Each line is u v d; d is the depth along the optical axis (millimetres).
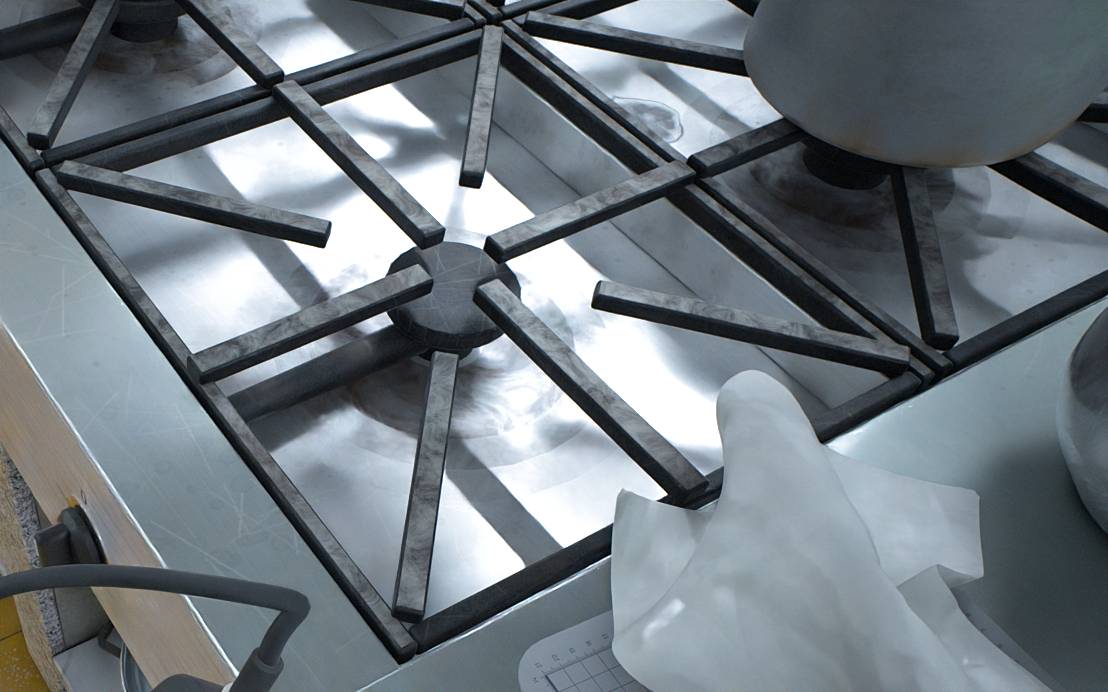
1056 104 694
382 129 846
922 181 718
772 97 752
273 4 941
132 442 589
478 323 666
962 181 829
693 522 567
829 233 792
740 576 451
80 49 774
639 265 767
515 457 664
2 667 1530
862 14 679
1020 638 536
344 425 675
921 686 396
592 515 641
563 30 813
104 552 657
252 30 917
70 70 759
